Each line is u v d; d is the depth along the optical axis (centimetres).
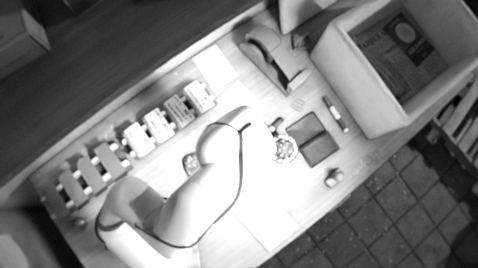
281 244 101.1
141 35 35.4
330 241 174.2
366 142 108.2
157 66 35.7
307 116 108.5
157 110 102.8
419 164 184.1
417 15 113.1
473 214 179.7
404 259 173.5
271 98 109.5
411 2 111.8
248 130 66.7
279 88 108.5
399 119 84.9
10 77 33.9
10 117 33.1
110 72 34.5
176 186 103.0
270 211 102.0
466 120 188.9
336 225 175.9
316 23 115.3
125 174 98.0
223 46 112.1
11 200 107.2
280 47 100.1
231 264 99.3
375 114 94.7
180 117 102.7
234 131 61.6
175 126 103.8
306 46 111.0
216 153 58.9
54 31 35.1
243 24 113.9
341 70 97.9
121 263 97.7
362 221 176.8
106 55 34.8
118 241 70.7
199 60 110.6
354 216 177.2
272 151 68.4
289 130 107.5
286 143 97.0
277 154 97.2
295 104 108.9
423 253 174.5
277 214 102.0
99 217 67.1
